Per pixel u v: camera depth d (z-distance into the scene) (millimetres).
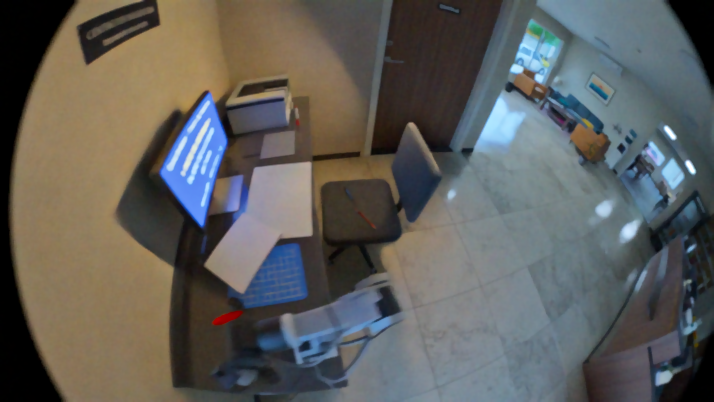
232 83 1262
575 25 2353
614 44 1543
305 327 302
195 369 460
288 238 816
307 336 295
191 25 576
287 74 1246
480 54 1574
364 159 2226
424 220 1862
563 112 3733
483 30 1360
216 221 812
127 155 381
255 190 931
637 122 2436
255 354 260
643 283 1295
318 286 724
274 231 806
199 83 815
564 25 3012
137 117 404
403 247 1691
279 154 1078
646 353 437
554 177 2603
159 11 313
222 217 827
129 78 313
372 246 1669
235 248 739
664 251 1105
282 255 770
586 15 1405
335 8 1037
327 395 1017
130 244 386
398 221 1260
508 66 1588
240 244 752
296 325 302
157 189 554
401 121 2122
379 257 1621
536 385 1037
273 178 983
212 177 772
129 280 351
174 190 492
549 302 1474
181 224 708
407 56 1543
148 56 370
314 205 919
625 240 2084
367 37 1268
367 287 351
